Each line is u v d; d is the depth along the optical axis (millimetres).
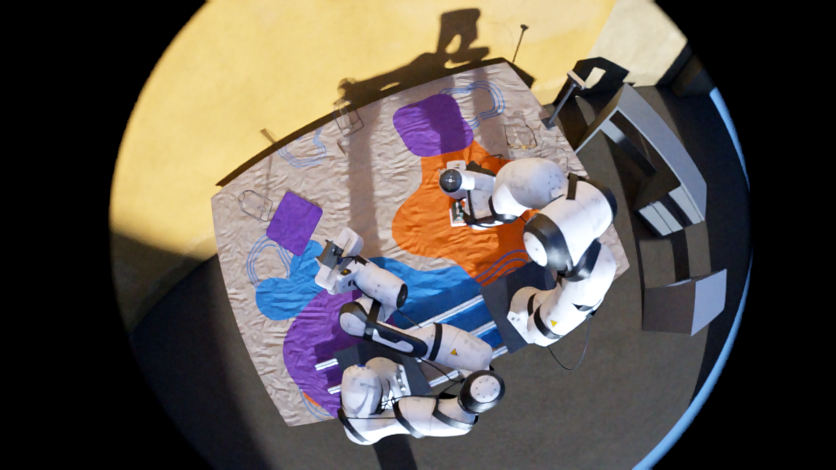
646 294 1755
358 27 801
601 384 1650
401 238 1084
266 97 898
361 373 617
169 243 1233
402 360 966
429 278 1054
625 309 1773
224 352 1685
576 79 831
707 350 1568
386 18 810
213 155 974
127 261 817
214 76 596
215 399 1560
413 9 807
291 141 1270
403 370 949
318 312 1024
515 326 983
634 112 1281
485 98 1217
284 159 1156
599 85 2035
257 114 954
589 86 2006
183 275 1753
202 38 368
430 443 1587
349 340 1004
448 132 1176
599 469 1389
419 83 1319
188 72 456
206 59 485
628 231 1900
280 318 1015
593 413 1593
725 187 2070
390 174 1136
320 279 798
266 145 1180
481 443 1582
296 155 1159
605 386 1644
